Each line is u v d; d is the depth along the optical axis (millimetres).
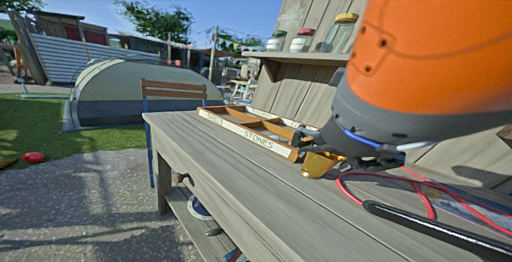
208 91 2624
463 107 76
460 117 83
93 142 1506
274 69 728
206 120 599
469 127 90
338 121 158
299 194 279
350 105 125
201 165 320
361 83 105
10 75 3769
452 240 184
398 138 119
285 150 385
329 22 568
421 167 461
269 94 824
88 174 1109
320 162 295
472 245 172
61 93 2924
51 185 979
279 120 671
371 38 85
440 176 424
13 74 3726
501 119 79
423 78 74
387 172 404
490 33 52
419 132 105
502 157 381
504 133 351
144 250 717
